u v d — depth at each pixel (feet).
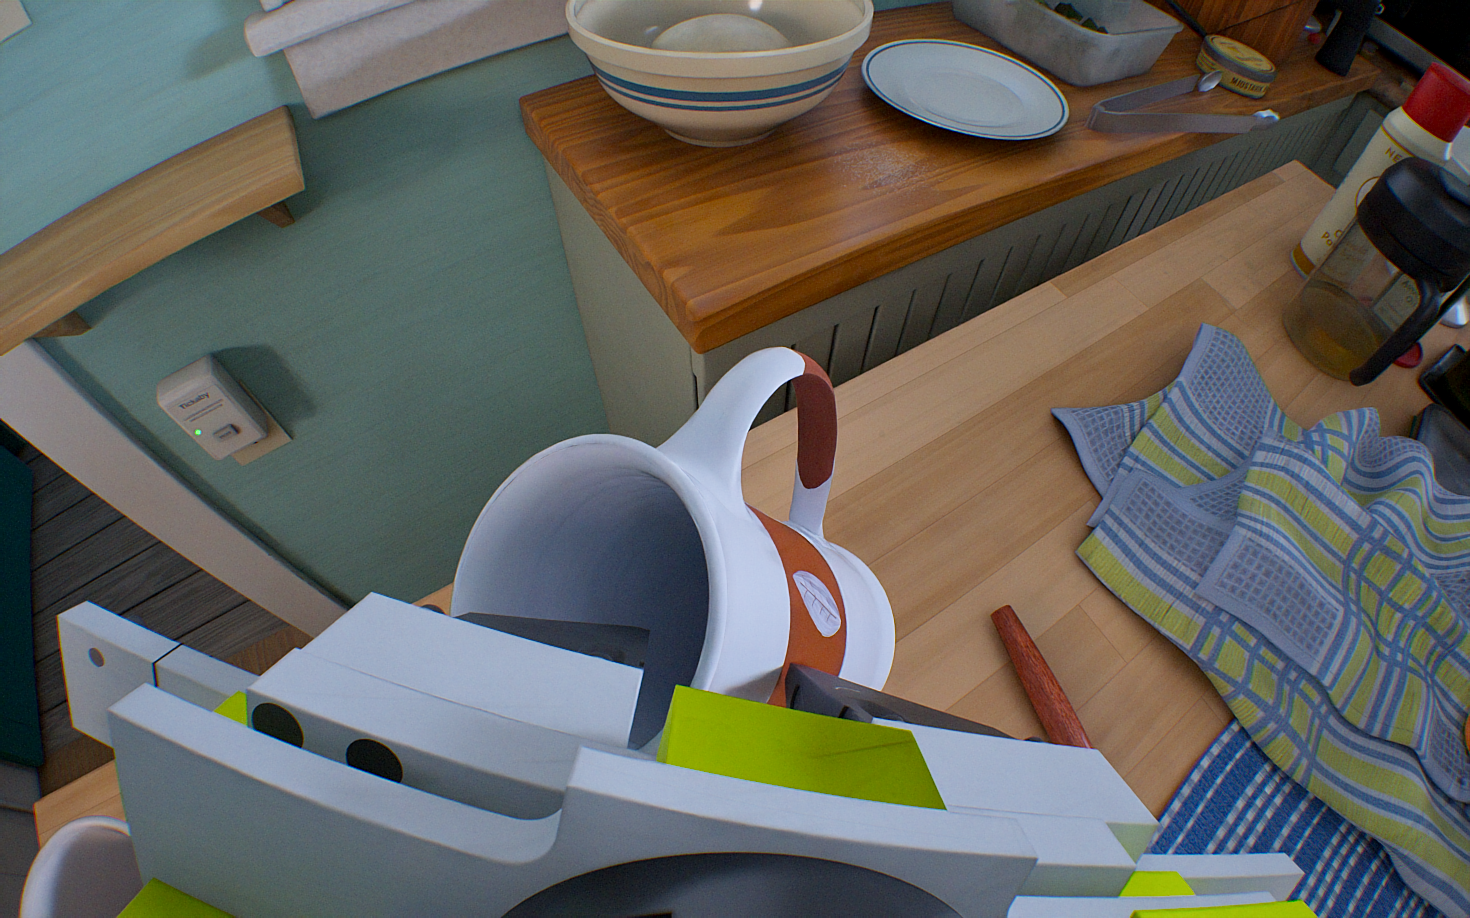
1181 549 1.076
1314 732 0.912
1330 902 0.776
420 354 2.327
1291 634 0.953
